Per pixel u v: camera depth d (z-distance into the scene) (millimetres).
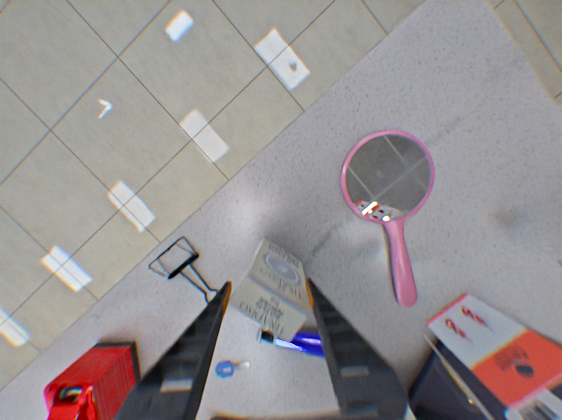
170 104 1117
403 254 248
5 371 1359
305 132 242
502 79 230
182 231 260
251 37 1066
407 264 250
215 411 295
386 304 269
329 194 251
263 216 256
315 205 253
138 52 1085
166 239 262
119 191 1185
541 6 1024
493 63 228
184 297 272
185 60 1086
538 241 254
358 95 235
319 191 251
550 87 1073
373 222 255
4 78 1114
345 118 239
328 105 237
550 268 258
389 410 92
